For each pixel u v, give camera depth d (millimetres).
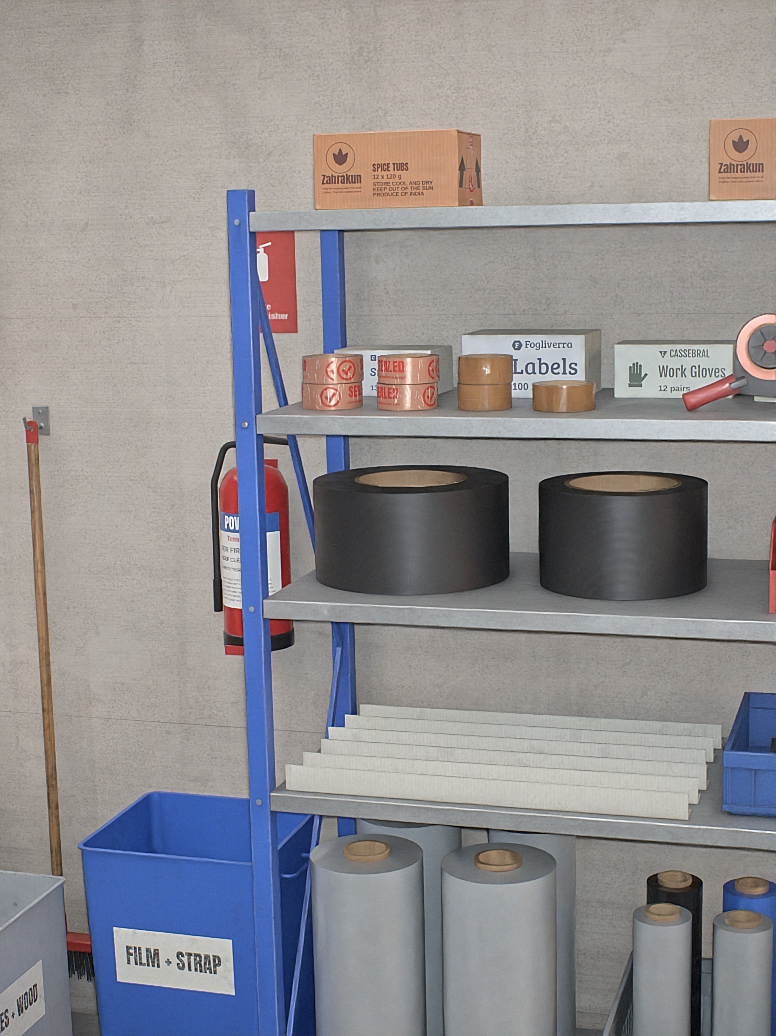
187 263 3694
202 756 3886
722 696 3520
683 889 3362
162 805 3840
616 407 3096
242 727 3845
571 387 3024
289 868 3562
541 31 3397
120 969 3537
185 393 3747
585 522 3090
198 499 3781
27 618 3955
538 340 3270
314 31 3528
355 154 3153
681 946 3203
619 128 3386
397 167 3134
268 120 3588
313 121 3561
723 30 3297
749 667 3494
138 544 3841
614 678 3579
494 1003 3226
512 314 3511
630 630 2978
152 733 3912
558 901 3479
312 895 3345
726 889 3356
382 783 3186
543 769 3182
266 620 3192
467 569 3196
